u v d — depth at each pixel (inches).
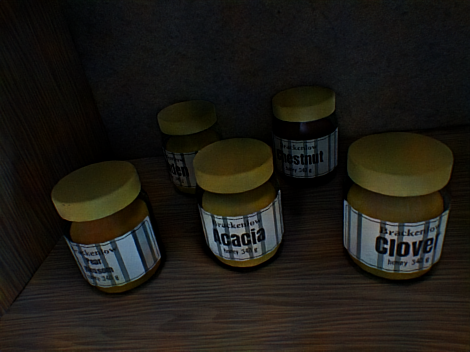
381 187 9.31
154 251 12.00
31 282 13.34
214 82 18.57
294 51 17.52
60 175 15.91
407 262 10.09
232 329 10.33
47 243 14.65
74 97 17.64
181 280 12.24
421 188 9.02
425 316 9.87
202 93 18.92
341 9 16.46
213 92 18.85
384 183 9.21
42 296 12.64
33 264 13.77
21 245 13.24
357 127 19.28
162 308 11.35
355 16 16.57
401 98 18.33
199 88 18.80
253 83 18.45
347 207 10.61
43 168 14.82
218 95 18.91
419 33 16.77
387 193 9.29
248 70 18.13
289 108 14.10
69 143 16.82
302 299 10.85
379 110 18.73
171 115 15.28
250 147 11.49
